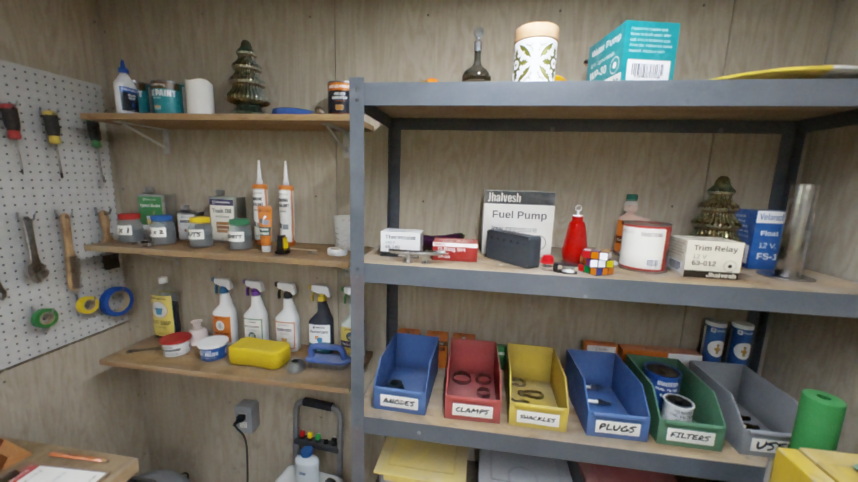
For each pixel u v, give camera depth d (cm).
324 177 129.2
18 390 114.1
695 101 73.5
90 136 125.5
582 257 88.7
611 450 88.4
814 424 71.6
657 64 77.3
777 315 113.2
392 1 116.1
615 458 88.6
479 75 95.6
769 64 104.0
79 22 125.5
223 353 128.5
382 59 119.6
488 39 113.8
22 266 111.5
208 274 142.8
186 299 146.2
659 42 76.6
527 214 102.7
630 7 106.8
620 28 77.8
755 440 86.5
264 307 136.7
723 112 96.7
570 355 109.7
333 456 148.2
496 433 92.2
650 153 112.4
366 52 119.9
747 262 97.3
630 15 107.1
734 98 72.4
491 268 88.6
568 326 125.1
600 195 116.6
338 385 113.9
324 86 123.8
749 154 108.5
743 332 110.1
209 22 126.1
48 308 114.6
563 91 76.8
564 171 117.0
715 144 109.4
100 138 127.7
